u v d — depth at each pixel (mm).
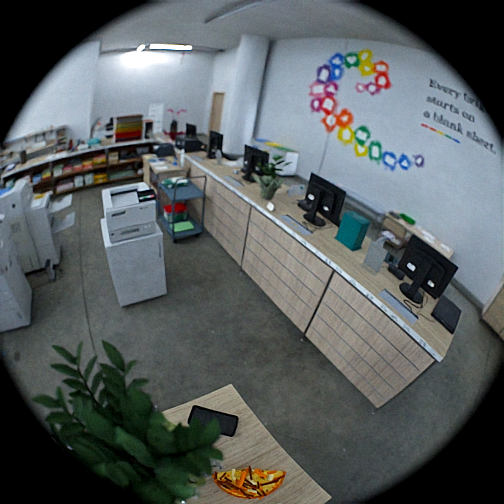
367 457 1277
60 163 3970
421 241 1462
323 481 1128
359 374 1737
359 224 1826
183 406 789
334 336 1915
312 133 5652
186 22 3912
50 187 3881
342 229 1977
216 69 8255
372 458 1261
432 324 1337
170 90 8183
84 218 3420
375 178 4629
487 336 2436
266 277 2539
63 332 1772
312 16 2950
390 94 3622
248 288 2791
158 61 7016
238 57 5644
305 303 2135
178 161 3703
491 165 2376
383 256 1649
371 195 4827
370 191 4821
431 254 1413
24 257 2006
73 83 4233
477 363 2013
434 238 3688
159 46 5941
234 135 7002
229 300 2596
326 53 4362
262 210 2314
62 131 4728
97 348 1777
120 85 6808
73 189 4109
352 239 1915
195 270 2892
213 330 2245
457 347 2285
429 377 1935
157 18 3323
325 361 2113
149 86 7558
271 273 2453
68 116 4801
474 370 1924
